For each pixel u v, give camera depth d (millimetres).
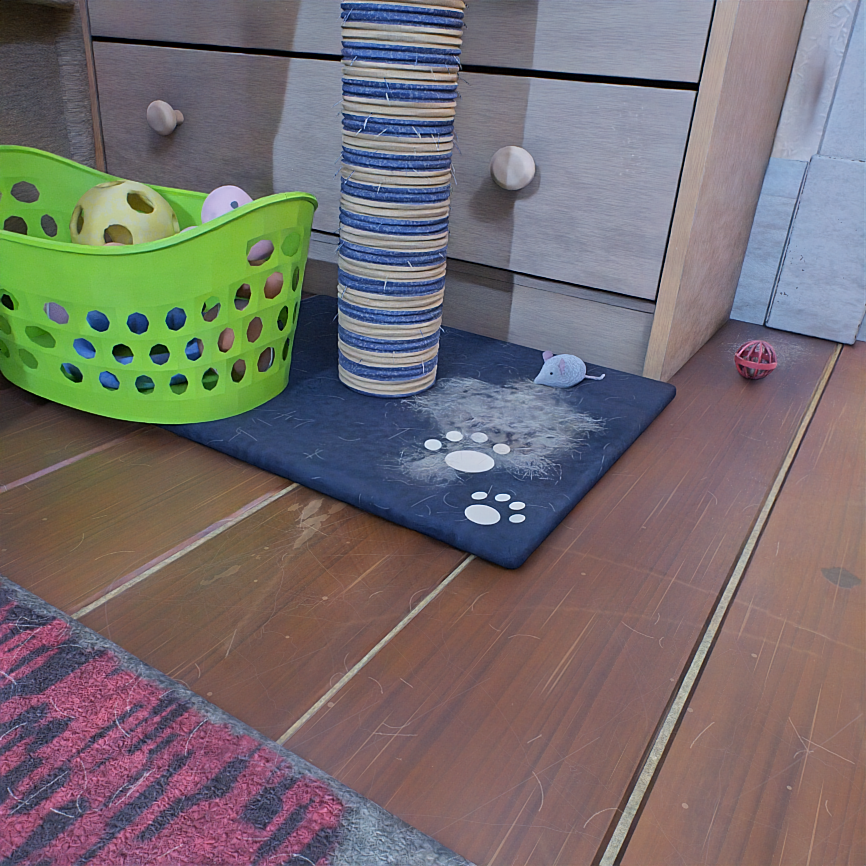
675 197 662
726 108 644
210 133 913
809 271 891
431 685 372
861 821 318
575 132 686
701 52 612
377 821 297
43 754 314
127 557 446
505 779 326
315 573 446
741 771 337
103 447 565
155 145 968
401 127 540
